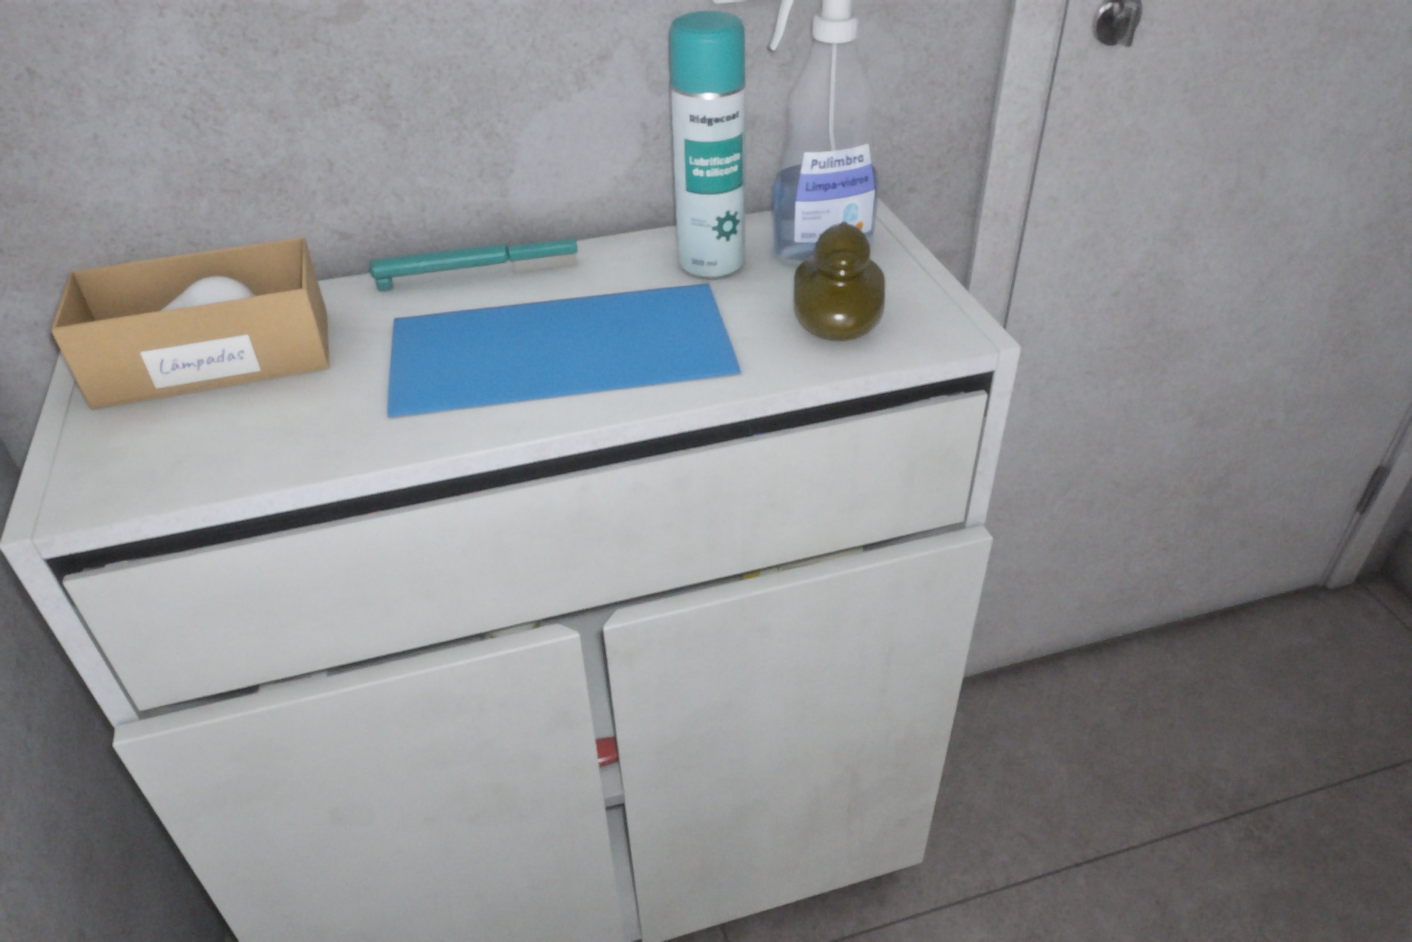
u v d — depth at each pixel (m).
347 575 0.759
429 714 0.847
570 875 1.058
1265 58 1.070
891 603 0.933
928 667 1.013
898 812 1.174
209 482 0.706
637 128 0.923
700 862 1.116
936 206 1.065
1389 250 1.301
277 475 0.711
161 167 0.829
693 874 1.127
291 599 0.758
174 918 1.102
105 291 0.803
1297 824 1.430
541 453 0.742
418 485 0.778
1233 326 1.304
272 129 0.836
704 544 0.847
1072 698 1.597
